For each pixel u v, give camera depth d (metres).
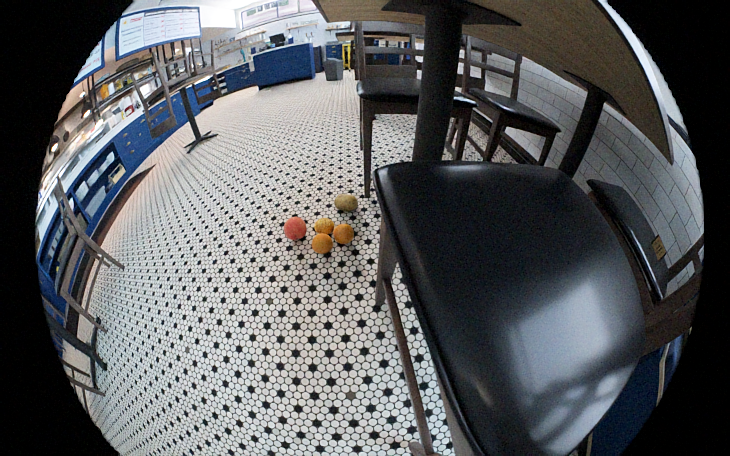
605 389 0.054
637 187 0.291
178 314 0.517
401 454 0.307
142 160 1.759
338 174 1.006
